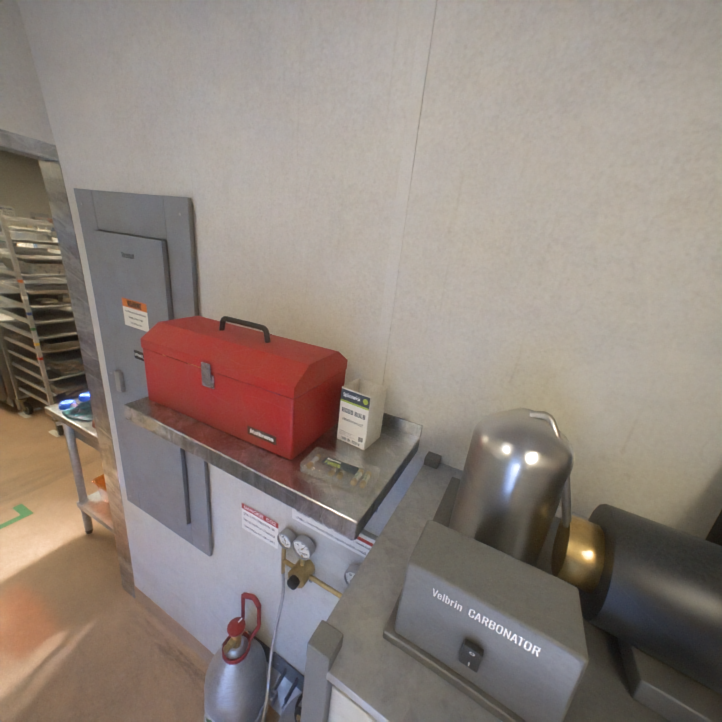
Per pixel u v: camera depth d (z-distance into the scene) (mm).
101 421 1499
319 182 714
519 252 572
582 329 557
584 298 545
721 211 457
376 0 582
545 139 519
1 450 2861
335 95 652
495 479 415
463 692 354
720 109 439
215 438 667
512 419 426
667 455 548
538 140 523
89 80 964
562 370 587
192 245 917
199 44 767
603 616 369
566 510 417
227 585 1343
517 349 613
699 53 437
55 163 1144
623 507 597
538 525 419
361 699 342
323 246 748
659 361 522
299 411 608
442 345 678
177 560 1498
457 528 481
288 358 621
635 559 361
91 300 1277
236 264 884
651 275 501
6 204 6192
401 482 811
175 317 1022
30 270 2750
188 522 1293
